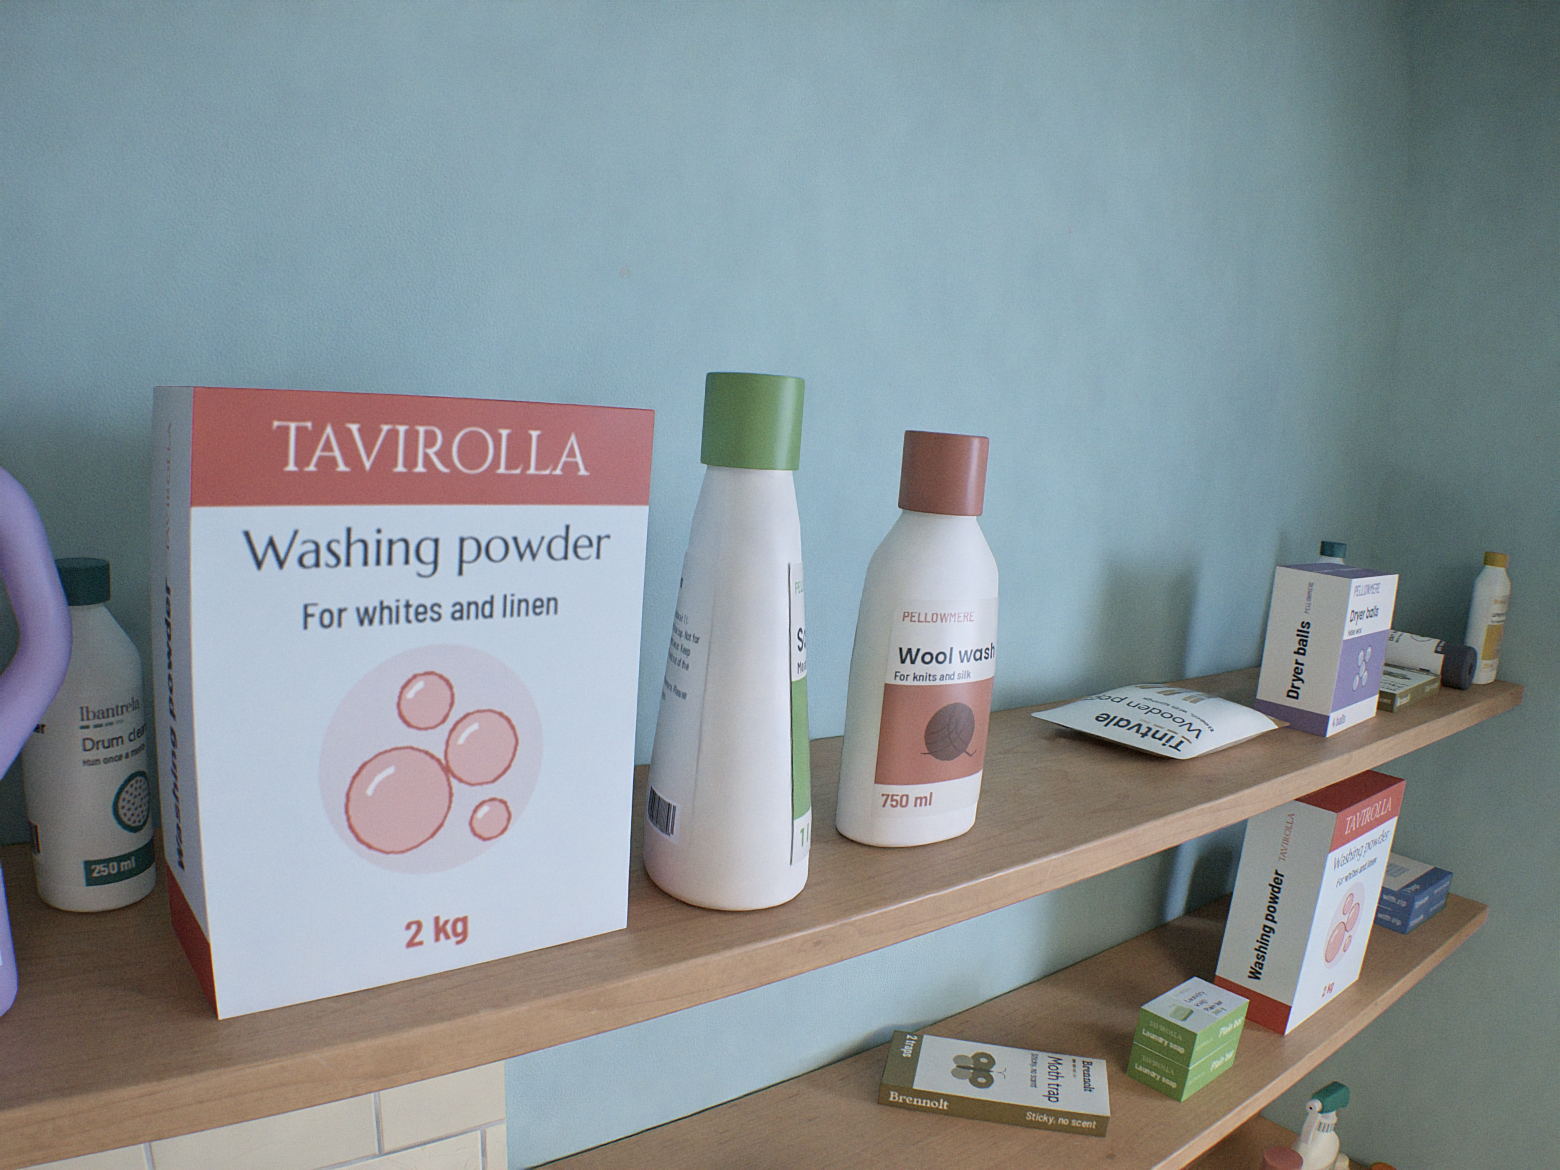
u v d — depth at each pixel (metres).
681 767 0.527
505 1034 0.423
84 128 0.462
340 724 0.396
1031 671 1.000
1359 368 1.341
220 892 0.375
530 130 0.612
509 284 0.625
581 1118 0.772
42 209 0.458
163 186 0.493
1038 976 1.112
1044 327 0.926
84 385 0.490
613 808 0.486
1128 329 1.002
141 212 0.489
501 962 0.458
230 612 0.362
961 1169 0.787
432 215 0.588
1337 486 1.349
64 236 0.468
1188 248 1.044
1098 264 0.958
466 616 0.423
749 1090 0.876
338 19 0.528
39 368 0.474
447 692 0.424
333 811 0.400
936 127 0.808
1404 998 1.424
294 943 0.397
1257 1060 0.953
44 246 0.463
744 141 0.705
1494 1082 1.311
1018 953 1.079
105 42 0.457
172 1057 0.351
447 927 0.441
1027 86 0.862
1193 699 0.907
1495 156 1.263
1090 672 1.060
